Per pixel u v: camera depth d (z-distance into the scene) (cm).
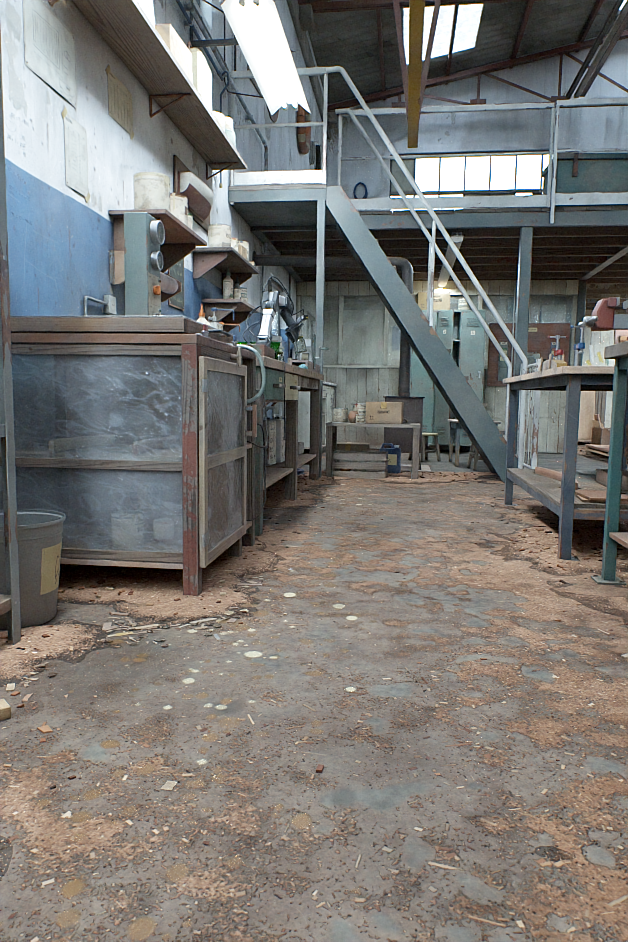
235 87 553.7
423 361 635.2
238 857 99.6
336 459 614.1
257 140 664.7
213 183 520.6
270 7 390.5
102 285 336.3
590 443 1117.8
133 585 235.4
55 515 213.0
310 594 234.4
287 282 853.2
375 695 155.0
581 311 879.7
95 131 324.1
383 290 556.1
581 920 88.4
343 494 483.1
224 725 139.7
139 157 377.4
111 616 207.8
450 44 1046.7
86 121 314.9
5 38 250.6
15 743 131.3
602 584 252.9
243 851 100.9
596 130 1156.9
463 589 243.5
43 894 91.7
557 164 612.6
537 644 189.2
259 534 333.2
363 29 989.2
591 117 1155.8
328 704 150.0
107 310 338.1
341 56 1049.4
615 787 119.2
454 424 724.0
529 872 97.3
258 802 113.2
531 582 254.3
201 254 474.6
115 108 344.4
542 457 836.0
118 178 351.1
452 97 1180.1
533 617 212.9
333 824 107.7
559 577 262.2
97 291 331.0
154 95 388.3
